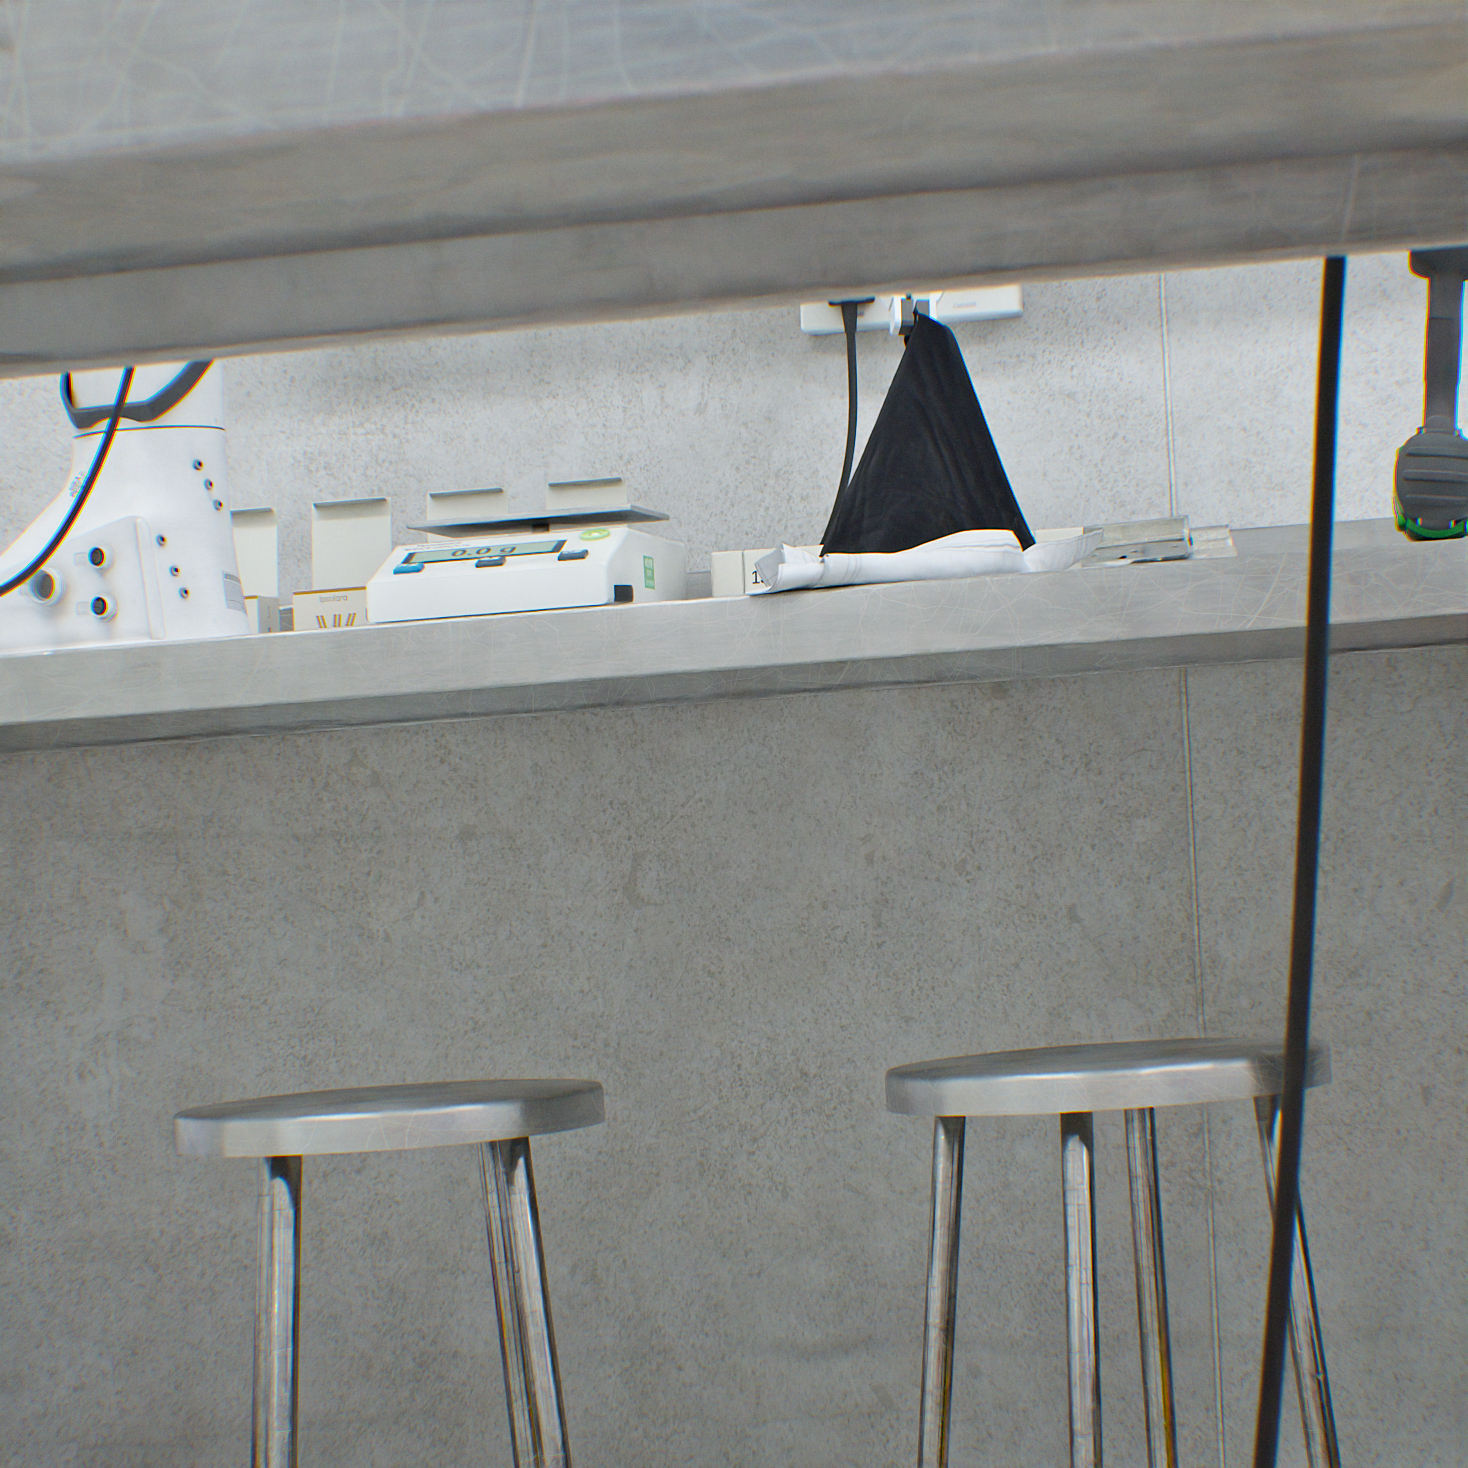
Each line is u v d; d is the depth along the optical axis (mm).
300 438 3557
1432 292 2838
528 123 1146
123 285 1375
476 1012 3528
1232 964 3415
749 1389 3486
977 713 3454
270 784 3561
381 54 949
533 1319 2906
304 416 3557
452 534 3254
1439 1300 3384
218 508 3099
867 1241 3469
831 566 2745
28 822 3600
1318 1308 3402
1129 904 3431
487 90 944
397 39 948
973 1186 3453
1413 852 3389
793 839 3481
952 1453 3455
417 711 3524
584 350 3514
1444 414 2833
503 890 3524
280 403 3561
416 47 947
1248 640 3400
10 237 1282
